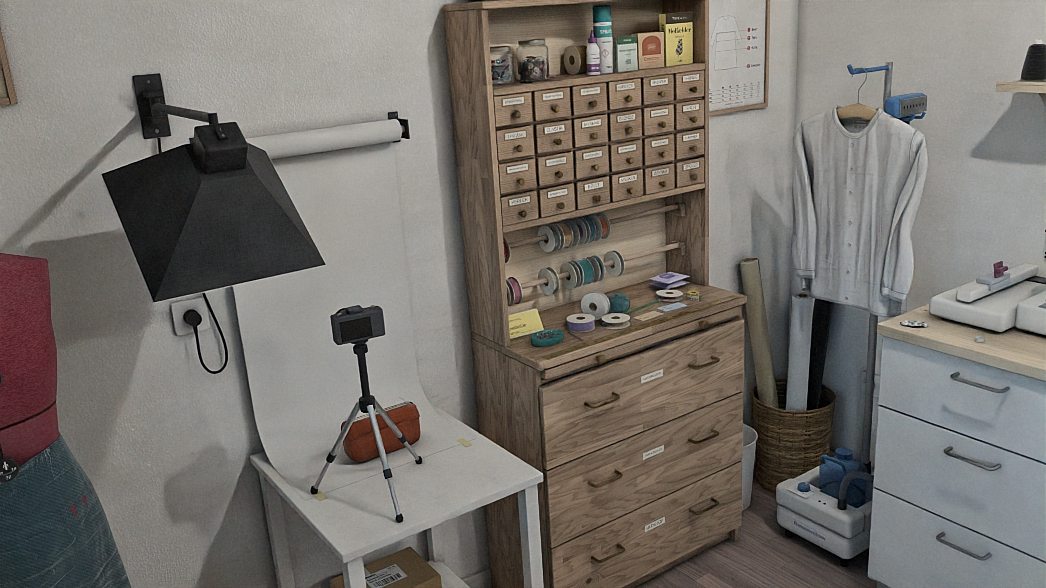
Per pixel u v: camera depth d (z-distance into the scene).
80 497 1.728
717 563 2.961
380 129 2.269
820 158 2.741
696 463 2.836
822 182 2.758
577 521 2.586
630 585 2.853
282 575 2.406
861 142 2.618
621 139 2.582
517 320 2.582
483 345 2.601
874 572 2.667
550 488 2.498
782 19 3.142
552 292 2.660
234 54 2.108
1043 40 2.536
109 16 1.941
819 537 2.921
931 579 2.507
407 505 2.044
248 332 2.241
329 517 2.016
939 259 2.945
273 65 2.165
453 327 2.627
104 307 2.063
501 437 2.635
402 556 2.533
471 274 2.567
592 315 2.621
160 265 1.654
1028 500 2.220
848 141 2.654
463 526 2.809
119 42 1.963
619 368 2.551
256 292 2.231
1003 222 2.744
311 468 2.240
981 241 2.815
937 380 2.354
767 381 3.326
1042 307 2.266
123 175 1.757
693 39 2.721
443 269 2.565
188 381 2.212
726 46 3.006
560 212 2.511
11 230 1.922
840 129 2.667
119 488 2.171
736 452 2.940
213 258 1.687
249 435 2.334
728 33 2.998
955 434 2.345
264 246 1.739
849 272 2.763
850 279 2.766
